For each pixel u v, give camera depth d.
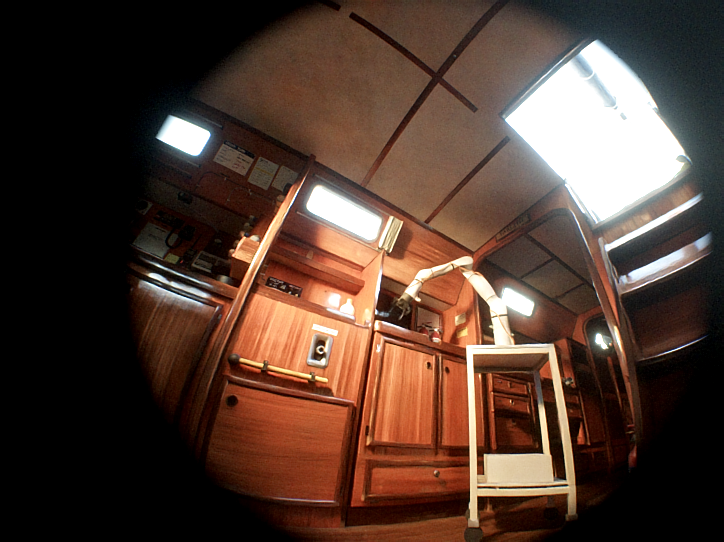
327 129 1.480
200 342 0.877
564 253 2.077
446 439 1.309
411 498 1.057
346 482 0.954
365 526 0.923
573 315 3.162
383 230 1.882
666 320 0.811
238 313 0.974
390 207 1.893
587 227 1.477
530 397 1.890
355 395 1.151
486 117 1.437
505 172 1.716
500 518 1.106
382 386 1.235
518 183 1.780
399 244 1.950
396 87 1.314
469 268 1.747
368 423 1.124
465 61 1.200
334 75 1.255
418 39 1.128
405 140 1.550
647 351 0.805
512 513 1.188
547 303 2.872
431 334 2.112
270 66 1.189
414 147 1.585
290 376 1.024
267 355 1.005
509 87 1.287
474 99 1.358
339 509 0.892
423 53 1.181
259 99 1.314
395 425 1.184
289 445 0.896
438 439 1.278
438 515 1.132
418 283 1.646
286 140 1.513
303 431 0.948
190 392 0.799
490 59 1.181
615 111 2.246
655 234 1.014
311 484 0.874
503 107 1.380
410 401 1.288
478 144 1.568
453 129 1.497
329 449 0.972
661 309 0.852
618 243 1.242
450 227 2.085
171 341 0.818
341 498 0.918
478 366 1.446
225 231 1.581
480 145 1.572
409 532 0.895
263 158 1.476
